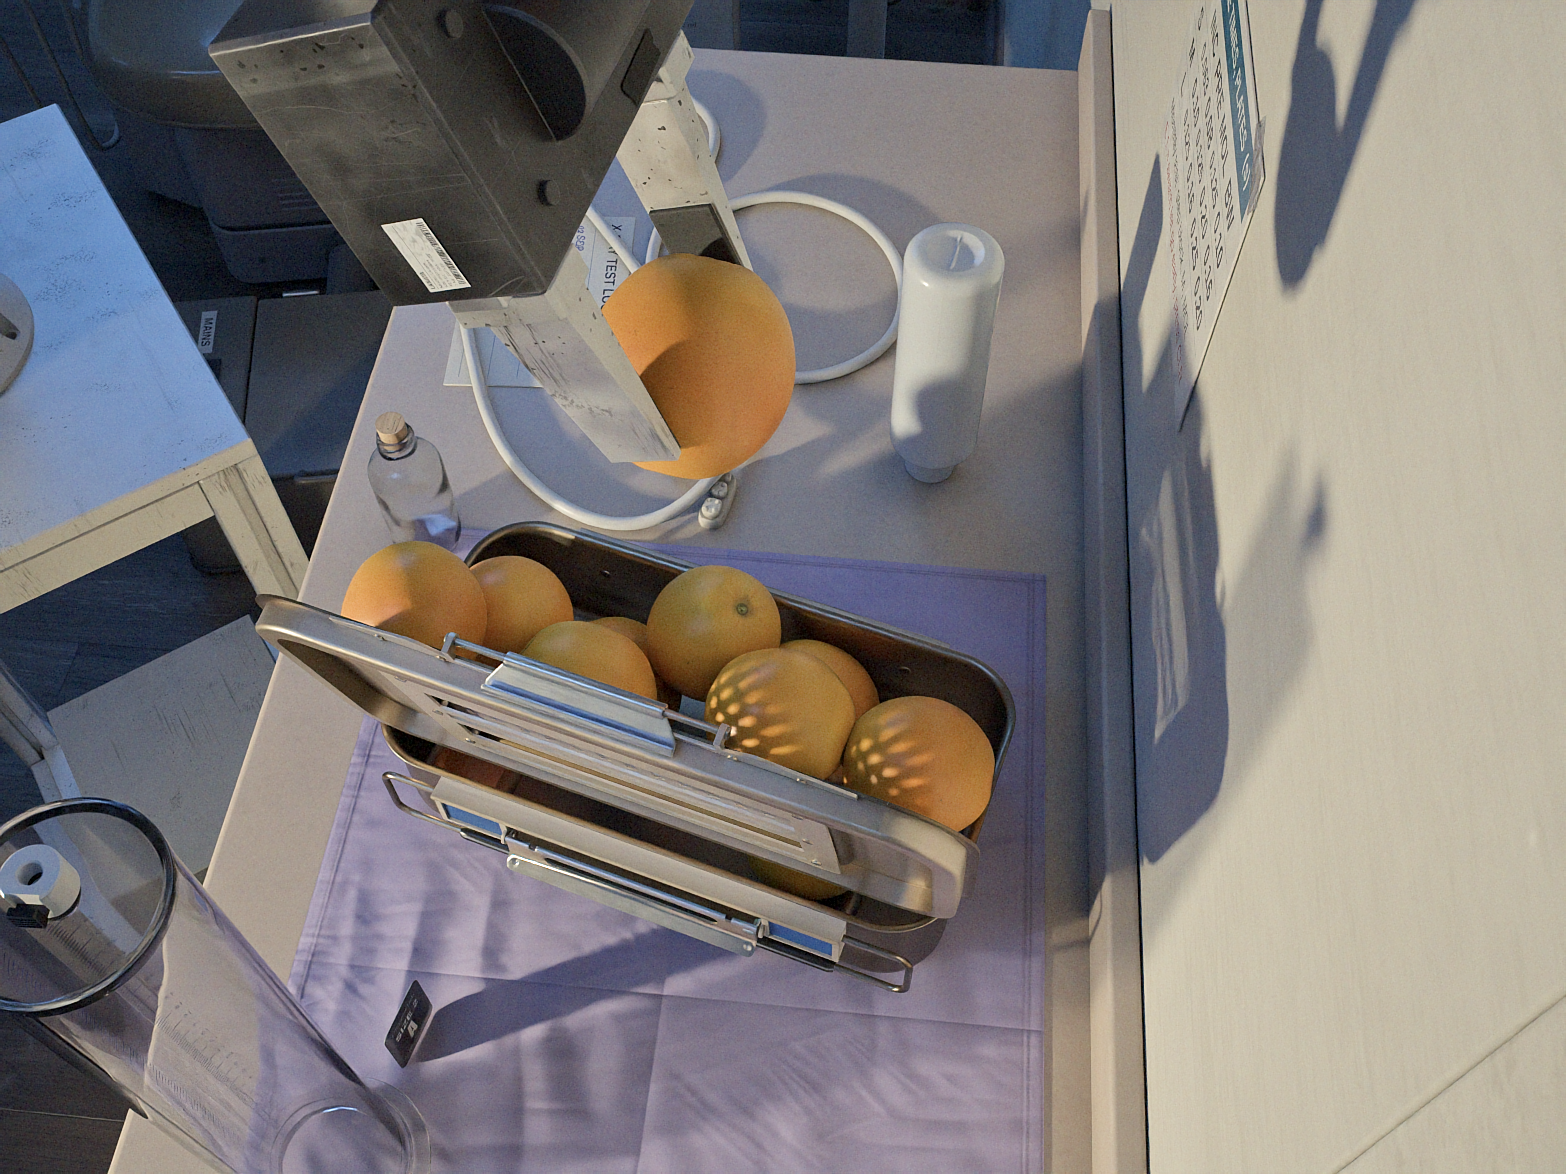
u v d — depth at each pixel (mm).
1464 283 356
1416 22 405
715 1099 688
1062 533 863
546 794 771
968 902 740
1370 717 398
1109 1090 644
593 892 708
